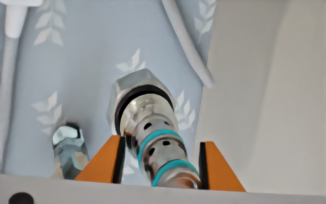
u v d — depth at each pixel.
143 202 0.115
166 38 0.290
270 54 0.466
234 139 0.539
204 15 0.293
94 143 0.303
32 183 0.118
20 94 0.269
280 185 0.464
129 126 0.185
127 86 0.195
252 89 0.499
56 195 0.115
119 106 0.193
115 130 0.197
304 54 0.419
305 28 0.415
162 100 0.192
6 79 0.254
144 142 0.173
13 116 0.273
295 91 0.434
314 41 0.405
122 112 0.195
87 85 0.283
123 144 0.181
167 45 0.292
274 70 0.462
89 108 0.290
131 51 0.285
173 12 0.275
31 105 0.275
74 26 0.265
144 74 0.199
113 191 0.118
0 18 0.246
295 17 0.427
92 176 0.160
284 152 0.455
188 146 0.334
